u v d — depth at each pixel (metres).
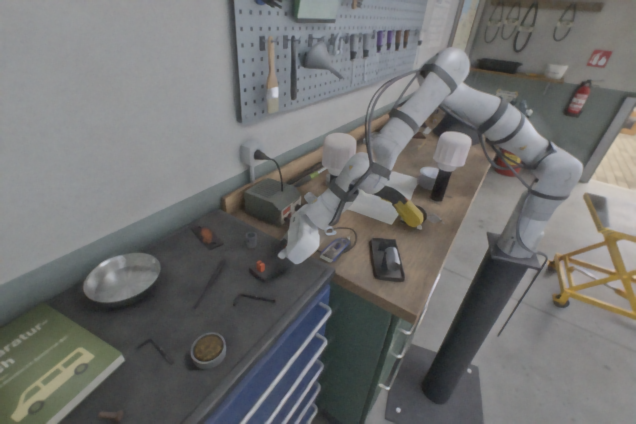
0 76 0.508
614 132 3.199
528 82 3.473
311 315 0.760
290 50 1.026
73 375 0.520
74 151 0.633
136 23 0.645
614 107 3.167
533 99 3.512
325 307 0.769
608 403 1.490
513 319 1.875
